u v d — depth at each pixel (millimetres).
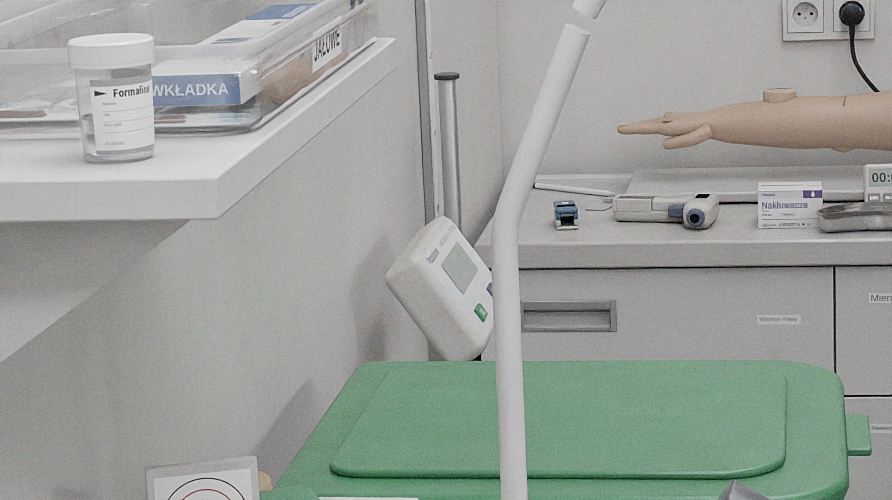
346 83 1451
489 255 3254
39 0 1483
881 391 3228
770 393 2028
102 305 1608
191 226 1842
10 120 1303
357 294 2517
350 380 2160
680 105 3674
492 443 1921
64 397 1524
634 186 3504
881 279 3193
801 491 1787
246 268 2021
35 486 1465
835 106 3452
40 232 1231
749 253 3197
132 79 1167
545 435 1936
